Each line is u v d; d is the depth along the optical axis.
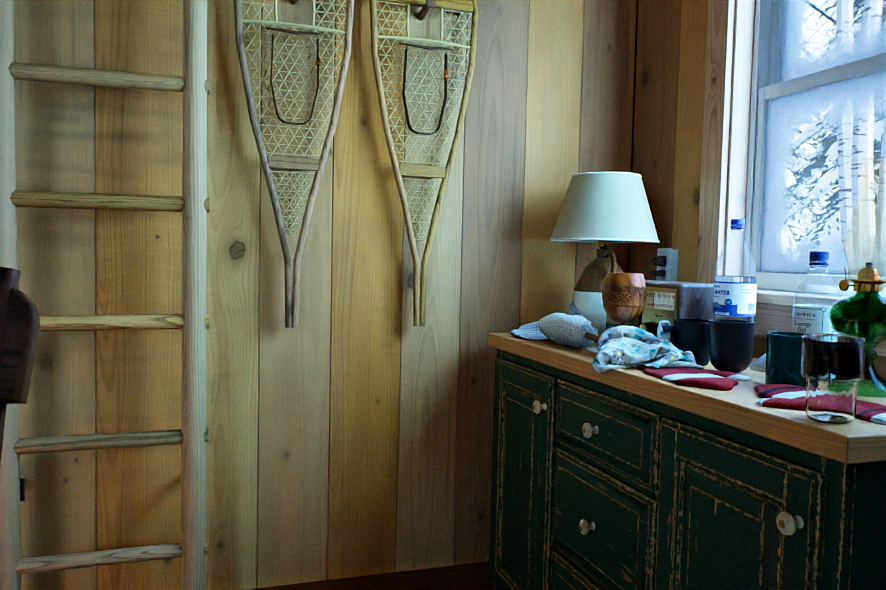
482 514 2.267
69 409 1.885
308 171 2.037
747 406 1.140
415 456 2.187
